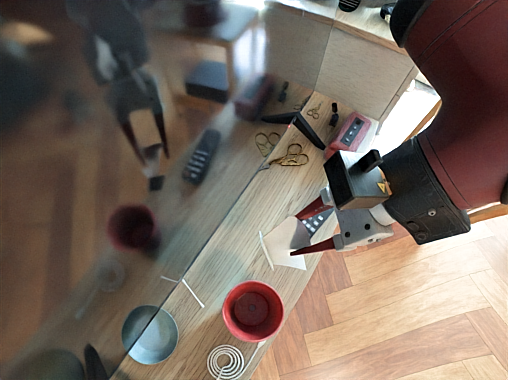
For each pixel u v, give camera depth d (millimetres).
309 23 339
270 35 251
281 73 348
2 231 101
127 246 216
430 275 958
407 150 194
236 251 527
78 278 169
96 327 230
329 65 688
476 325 865
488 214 680
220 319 461
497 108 137
